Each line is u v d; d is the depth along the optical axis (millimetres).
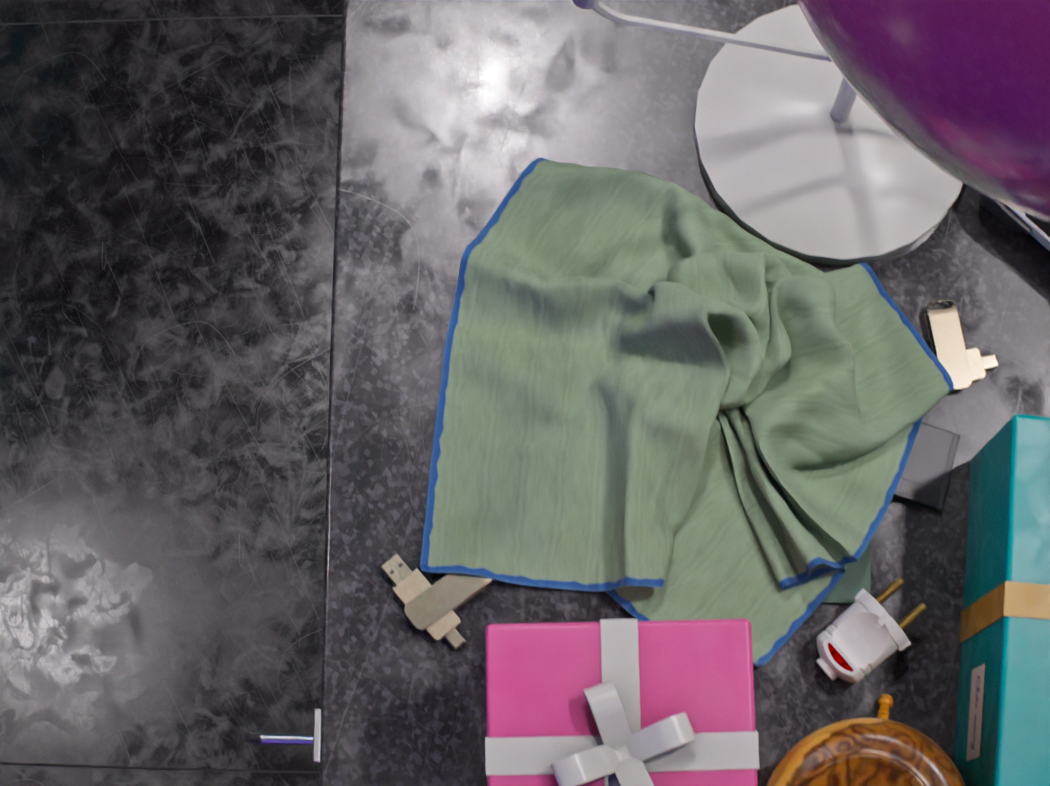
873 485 1021
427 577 1019
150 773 1714
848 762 890
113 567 1771
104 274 1857
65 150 1897
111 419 1813
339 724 996
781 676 1002
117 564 1772
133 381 1824
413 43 1112
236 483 1794
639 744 857
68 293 1852
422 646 1008
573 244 1068
